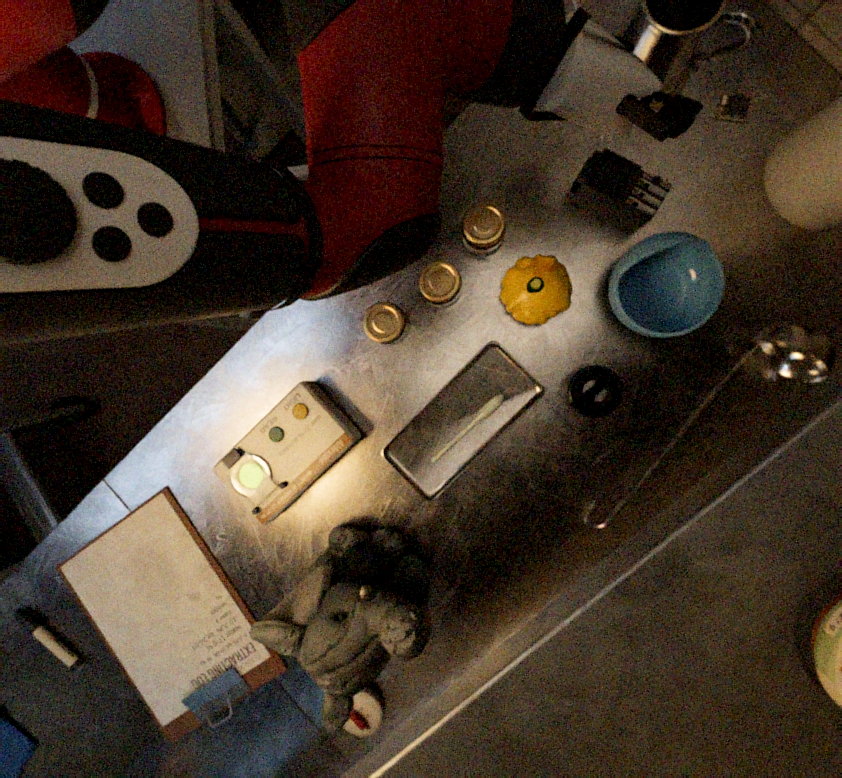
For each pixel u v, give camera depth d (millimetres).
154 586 732
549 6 318
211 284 211
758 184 603
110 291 185
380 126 268
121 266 181
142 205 179
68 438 1734
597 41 359
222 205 203
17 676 778
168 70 672
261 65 871
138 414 1693
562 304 604
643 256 548
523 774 248
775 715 231
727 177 607
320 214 244
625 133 415
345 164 274
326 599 525
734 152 605
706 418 623
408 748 257
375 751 279
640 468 636
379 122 268
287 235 227
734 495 229
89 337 1705
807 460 224
